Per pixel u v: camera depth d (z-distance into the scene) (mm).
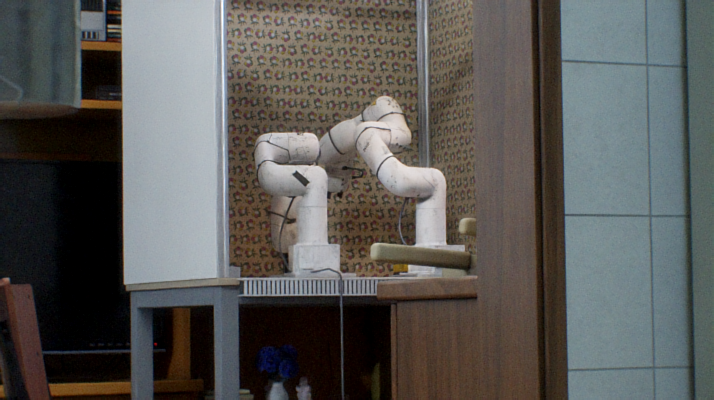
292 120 5898
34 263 5796
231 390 5019
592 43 1978
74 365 6156
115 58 6026
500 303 2000
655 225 1997
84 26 5830
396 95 6050
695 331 1978
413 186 5308
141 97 5528
